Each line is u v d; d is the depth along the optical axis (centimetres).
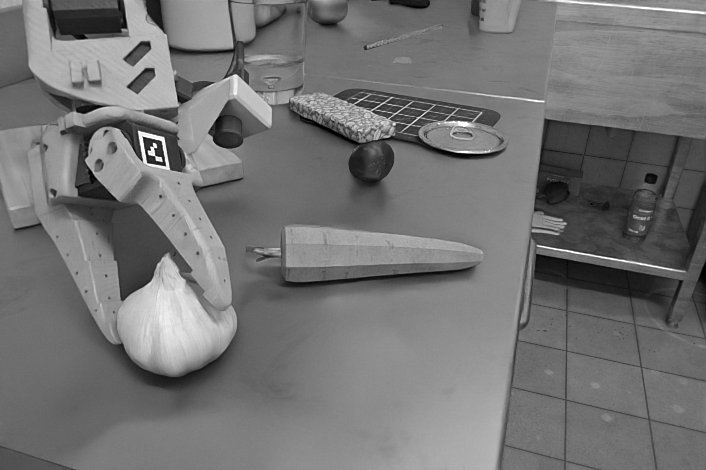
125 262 34.5
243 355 27.8
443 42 93.1
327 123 54.4
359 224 39.4
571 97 152.8
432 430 24.1
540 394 150.2
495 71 77.5
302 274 31.9
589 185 217.0
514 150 52.3
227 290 24.4
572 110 154.2
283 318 30.3
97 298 26.5
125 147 24.1
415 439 23.7
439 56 84.3
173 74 28.5
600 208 200.4
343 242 32.0
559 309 182.5
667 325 176.5
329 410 24.9
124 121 25.2
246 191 43.4
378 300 31.9
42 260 34.4
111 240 28.3
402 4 126.2
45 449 22.6
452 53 86.3
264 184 44.5
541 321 176.9
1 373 26.2
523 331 172.5
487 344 28.9
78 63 25.9
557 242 179.0
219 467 22.2
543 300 186.5
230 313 26.2
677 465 131.6
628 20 139.9
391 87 69.2
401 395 25.8
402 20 109.9
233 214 40.2
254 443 23.3
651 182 171.7
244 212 40.5
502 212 41.6
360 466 22.4
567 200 205.2
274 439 23.5
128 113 25.1
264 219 39.6
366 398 25.6
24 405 24.6
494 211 41.7
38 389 25.4
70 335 28.6
